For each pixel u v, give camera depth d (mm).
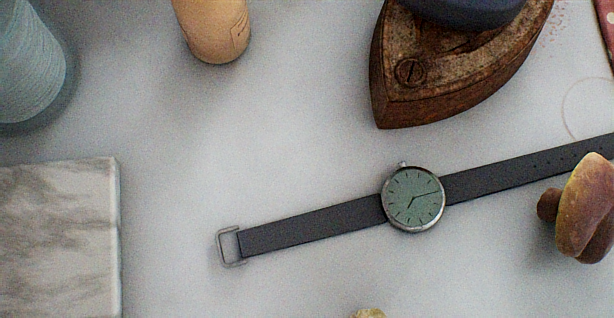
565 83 391
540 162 373
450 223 364
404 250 359
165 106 379
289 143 375
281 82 386
